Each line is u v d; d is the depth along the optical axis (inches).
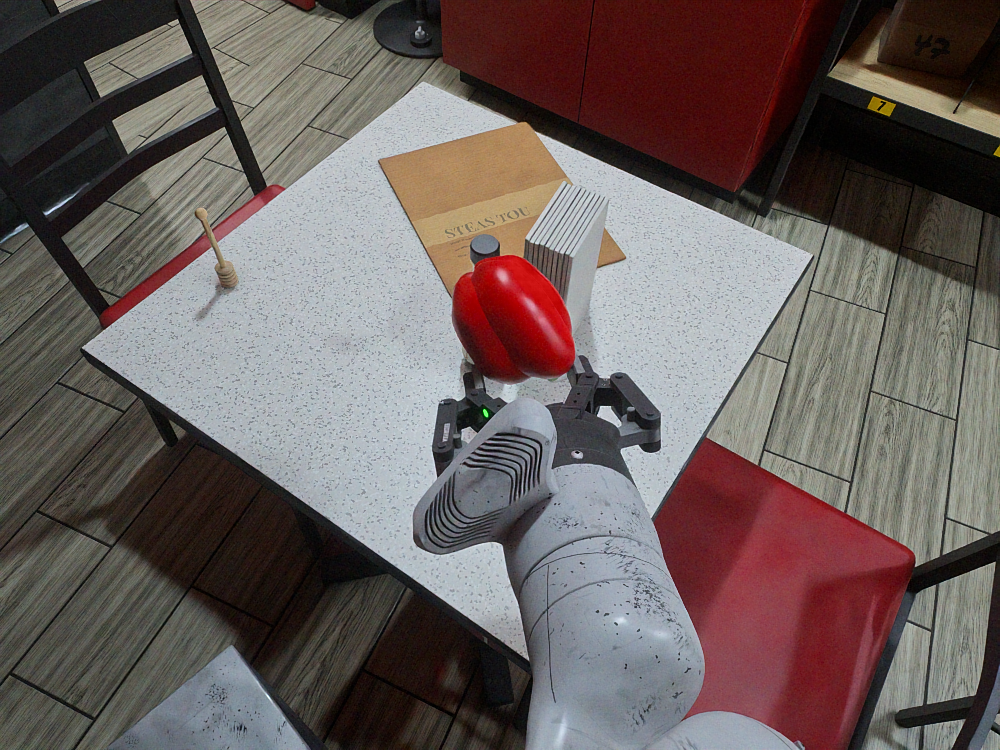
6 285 72.21
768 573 38.06
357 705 51.60
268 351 32.00
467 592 26.25
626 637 11.15
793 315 72.43
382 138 40.23
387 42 95.88
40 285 72.32
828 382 68.01
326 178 38.32
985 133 62.28
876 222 80.02
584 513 13.30
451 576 26.56
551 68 79.69
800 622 36.70
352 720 51.06
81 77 74.19
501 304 18.81
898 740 51.28
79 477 60.91
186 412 30.18
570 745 10.85
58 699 51.59
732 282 34.89
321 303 33.59
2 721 50.71
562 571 12.41
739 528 39.41
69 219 43.92
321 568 55.81
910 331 71.62
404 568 26.69
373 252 35.46
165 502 59.82
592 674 11.11
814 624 36.67
